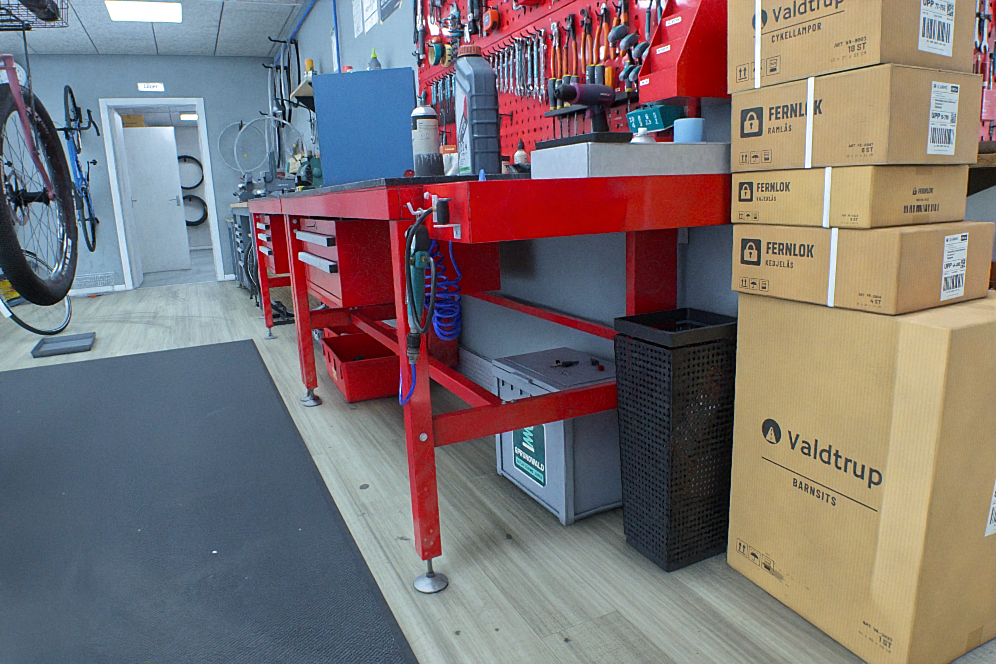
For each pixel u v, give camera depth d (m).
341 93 1.828
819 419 1.193
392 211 1.261
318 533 1.709
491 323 2.770
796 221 1.173
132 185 8.914
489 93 1.681
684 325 1.595
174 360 3.735
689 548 1.527
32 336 4.734
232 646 1.270
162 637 1.300
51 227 6.849
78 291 7.061
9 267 1.805
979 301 1.124
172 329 4.746
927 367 0.982
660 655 1.208
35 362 3.871
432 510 1.417
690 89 1.305
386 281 2.059
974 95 1.071
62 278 2.175
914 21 1.002
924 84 1.007
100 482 2.074
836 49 1.044
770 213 1.226
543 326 2.353
